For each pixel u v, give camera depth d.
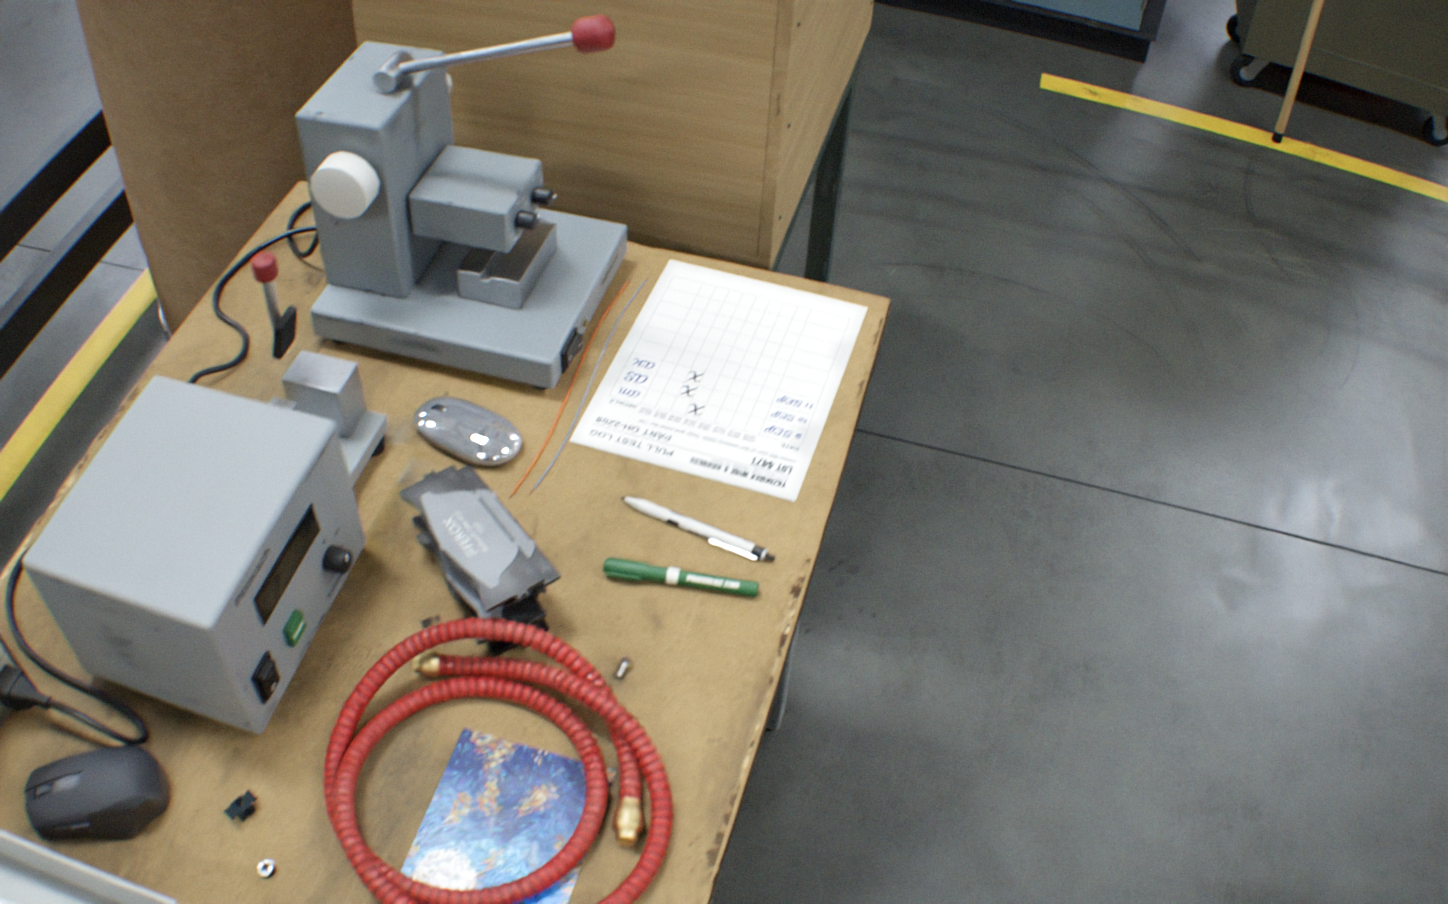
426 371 1.275
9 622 1.041
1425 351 2.607
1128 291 2.652
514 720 1.027
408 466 1.194
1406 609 2.138
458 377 1.272
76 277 2.314
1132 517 2.247
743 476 1.206
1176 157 3.005
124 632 0.919
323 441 0.987
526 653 1.070
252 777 0.974
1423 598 2.156
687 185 1.456
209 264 2.139
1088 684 2.015
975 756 1.923
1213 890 1.781
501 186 1.211
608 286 1.370
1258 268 2.742
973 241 2.723
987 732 1.951
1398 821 1.857
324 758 0.992
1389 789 1.896
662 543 1.152
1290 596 2.147
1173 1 3.575
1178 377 2.490
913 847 1.820
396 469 1.191
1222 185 2.944
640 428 1.238
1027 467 2.310
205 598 0.882
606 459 1.212
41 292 2.216
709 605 1.112
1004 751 1.930
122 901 0.879
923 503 2.242
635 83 1.369
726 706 1.048
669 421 1.246
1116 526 2.231
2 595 1.066
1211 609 2.122
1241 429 2.407
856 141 2.940
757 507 1.185
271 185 2.032
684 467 1.210
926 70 3.173
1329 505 2.292
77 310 2.458
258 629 0.943
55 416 2.265
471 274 1.247
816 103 1.558
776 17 1.264
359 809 0.965
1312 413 2.450
